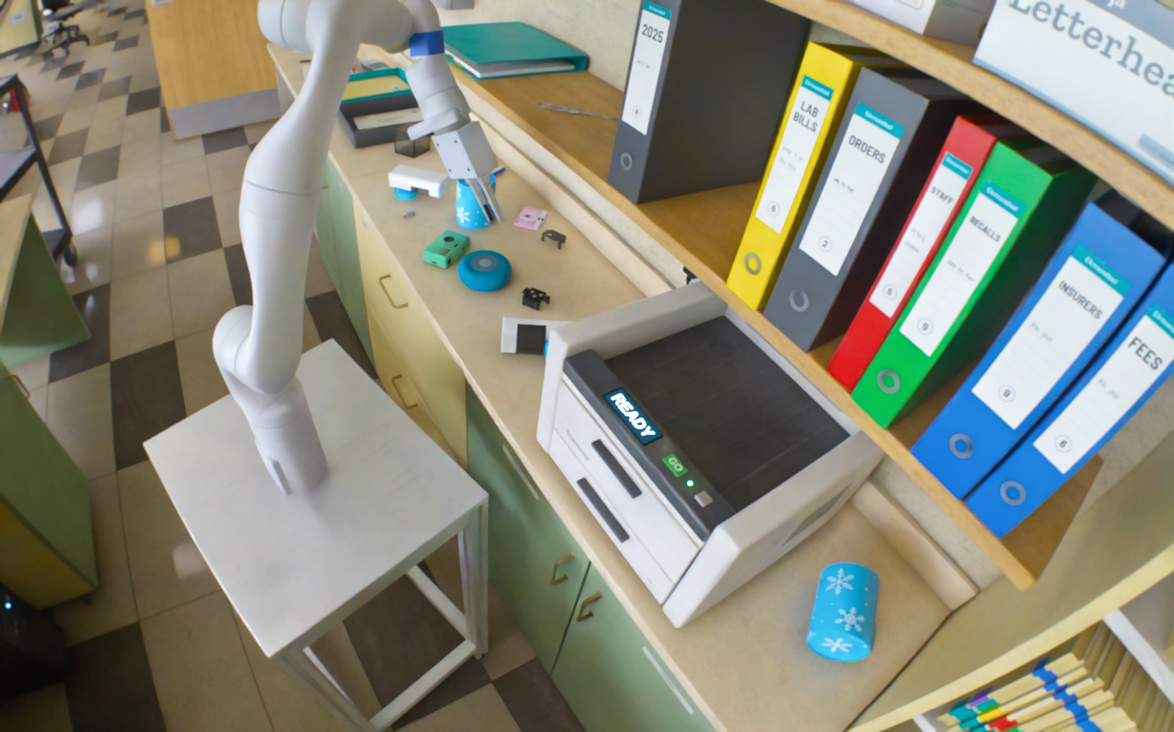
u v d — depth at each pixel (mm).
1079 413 404
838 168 539
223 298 2405
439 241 1325
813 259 604
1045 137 363
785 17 735
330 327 2375
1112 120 329
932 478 552
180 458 869
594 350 852
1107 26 302
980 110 515
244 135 3543
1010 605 599
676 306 905
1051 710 449
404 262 1312
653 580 804
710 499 680
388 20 674
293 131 550
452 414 1347
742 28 710
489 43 1217
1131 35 289
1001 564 499
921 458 557
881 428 588
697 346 935
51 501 1259
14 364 1912
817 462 721
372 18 652
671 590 775
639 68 730
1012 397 454
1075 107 350
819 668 777
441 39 819
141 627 1382
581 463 885
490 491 1288
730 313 991
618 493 808
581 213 1458
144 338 2164
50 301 1887
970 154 425
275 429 755
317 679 829
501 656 1556
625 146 812
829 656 787
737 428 823
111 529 1568
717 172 890
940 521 864
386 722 1258
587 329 836
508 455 1094
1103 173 333
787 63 804
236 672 1370
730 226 837
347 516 859
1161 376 335
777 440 817
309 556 800
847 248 563
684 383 872
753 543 630
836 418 861
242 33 3198
